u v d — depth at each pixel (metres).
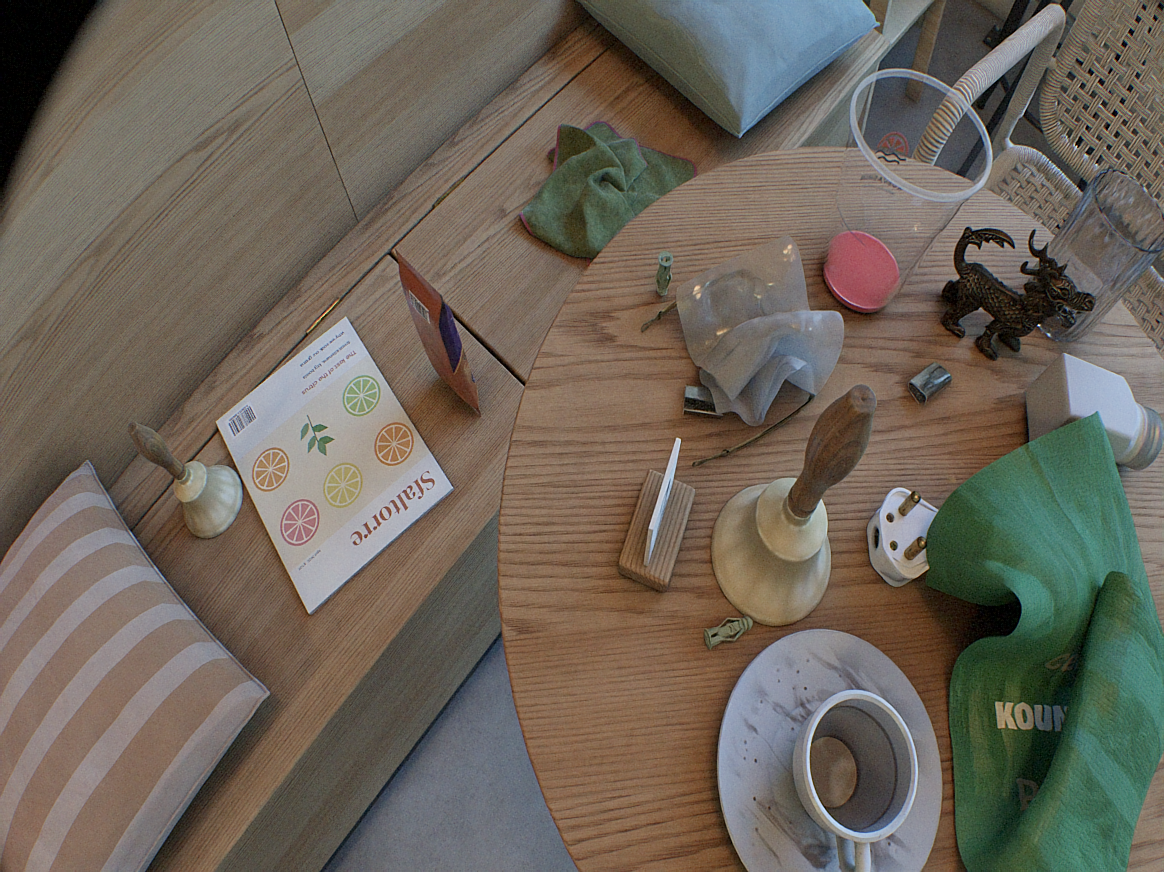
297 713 0.669
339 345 0.801
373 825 1.035
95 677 0.545
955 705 0.381
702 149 0.936
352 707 0.732
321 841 0.874
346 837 1.013
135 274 0.631
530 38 0.942
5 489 0.603
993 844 0.341
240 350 0.801
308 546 0.720
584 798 0.360
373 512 0.735
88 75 0.472
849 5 0.920
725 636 0.385
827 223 0.495
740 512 0.395
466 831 1.040
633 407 0.437
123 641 0.568
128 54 0.498
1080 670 0.344
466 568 0.797
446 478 0.752
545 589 0.396
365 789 0.917
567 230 0.863
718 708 0.379
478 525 0.742
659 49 0.905
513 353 0.814
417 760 1.070
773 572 0.369
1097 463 0.379
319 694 0.677
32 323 0.549
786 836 0.351
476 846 1.034
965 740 0.375
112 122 0.522
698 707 0.378
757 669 0.370
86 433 0.672
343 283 0.838
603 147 0.872
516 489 0.415
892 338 0.464
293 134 0.709
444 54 0.828
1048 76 0.865
